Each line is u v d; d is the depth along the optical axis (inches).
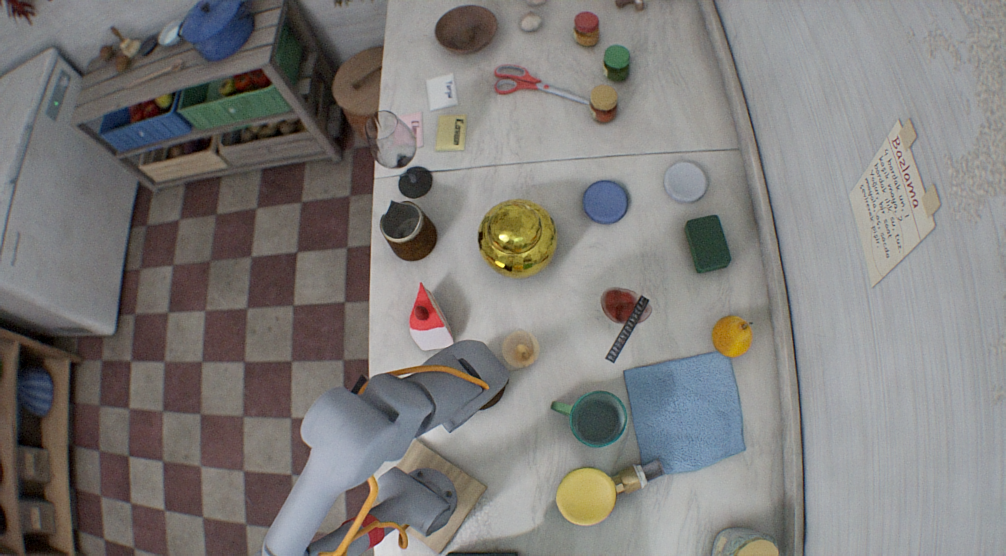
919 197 19.71
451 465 39.75
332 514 72.44
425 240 43.39
